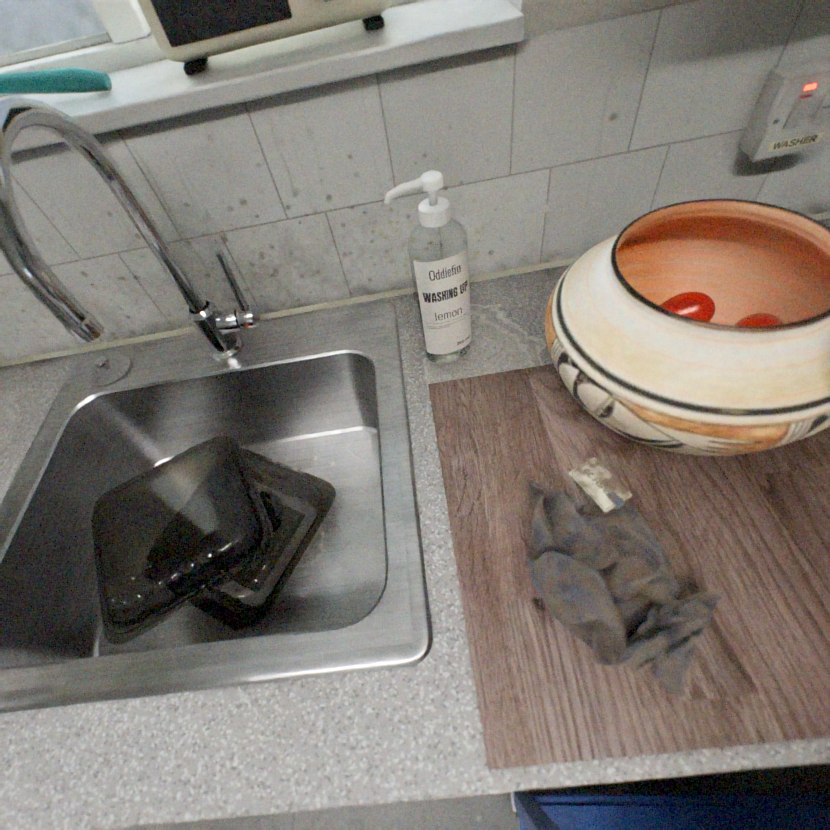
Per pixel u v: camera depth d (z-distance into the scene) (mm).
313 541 658
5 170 334
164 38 458
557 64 484
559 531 380
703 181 601
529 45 469
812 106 504
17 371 739
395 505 482
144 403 693
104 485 690
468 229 629
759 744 325
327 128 515
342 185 568
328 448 755
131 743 388
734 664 353
